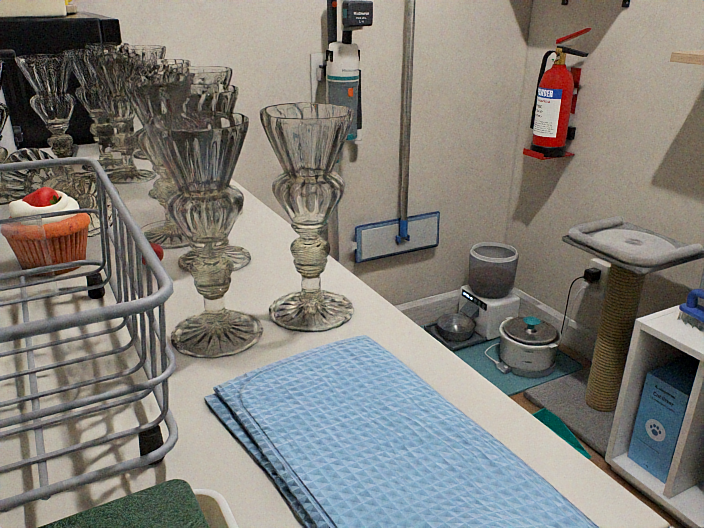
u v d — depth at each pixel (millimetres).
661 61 1681
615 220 1737
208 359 444
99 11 1460
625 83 1792
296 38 1709
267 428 363
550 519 306
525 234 2282
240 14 1615
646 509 318
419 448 352
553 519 307
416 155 2045
